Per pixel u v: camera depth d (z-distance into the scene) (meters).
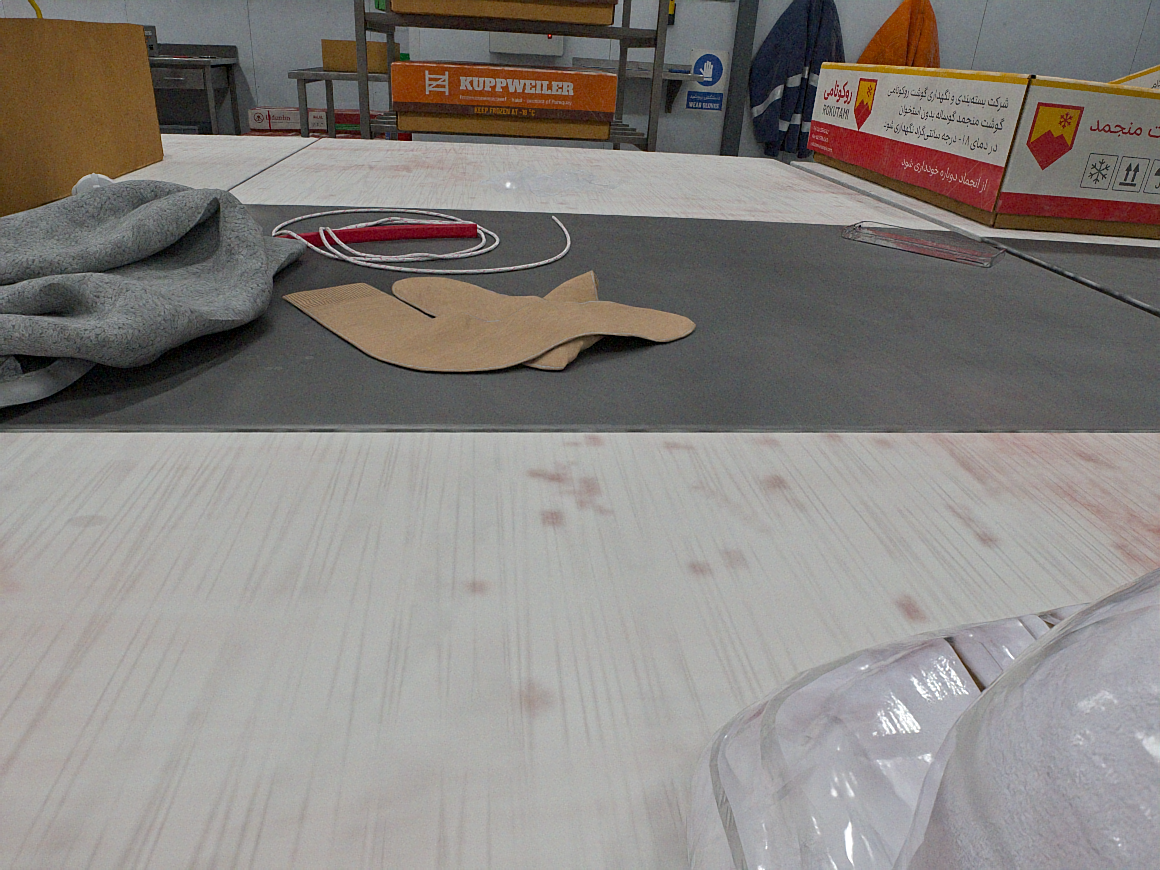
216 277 0.436
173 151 1.048
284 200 0.762
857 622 0.229
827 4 3.632
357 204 0.761
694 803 0.151
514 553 0.251
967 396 0.398
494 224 0.709
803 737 0.138
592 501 0.282
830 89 1.278
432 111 1.982
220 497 0.269
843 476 0.311
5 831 0.151
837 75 1.251
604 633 0.219
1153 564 0.265
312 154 1.076
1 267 0.397
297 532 0.254
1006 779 0.061
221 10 6.030
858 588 0.244
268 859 0.151
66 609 0.212
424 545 0.252
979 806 0.062
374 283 0.516
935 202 0.987
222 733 0.178
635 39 2.333
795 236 0.745
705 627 0.223
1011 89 0.816
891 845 0.114
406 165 1.021
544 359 0.396
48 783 0.162
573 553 0.253
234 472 0.285
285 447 0.305
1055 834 0.055
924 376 0.420
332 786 0.168
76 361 0.348
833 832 0.116
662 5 2.019
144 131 0.909
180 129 5.901
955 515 0.288
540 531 0.263
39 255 0.408
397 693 0.193
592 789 0.171
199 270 0.446
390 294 0.496
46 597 0.216
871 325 0.498
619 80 2.694
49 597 0.216
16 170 0.642
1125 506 0.302
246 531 0.252
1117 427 0.374
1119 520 0.291
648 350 0.430
